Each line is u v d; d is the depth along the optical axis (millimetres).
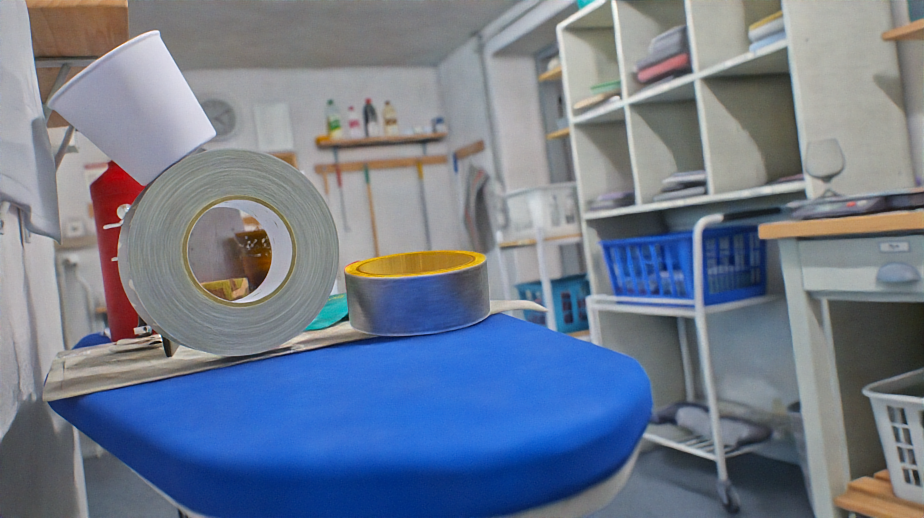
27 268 934
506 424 267
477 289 571
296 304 550
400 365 428
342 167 4862
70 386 512
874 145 2076
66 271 4228
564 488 251
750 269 2492
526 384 331
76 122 503
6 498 630
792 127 2451
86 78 482
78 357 717
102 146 512
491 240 4690
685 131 2738
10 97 384
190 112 522
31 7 610
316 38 4188
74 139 1226
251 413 349
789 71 2416
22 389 755
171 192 509
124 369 575
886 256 1592
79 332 4240
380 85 5016
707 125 2314
